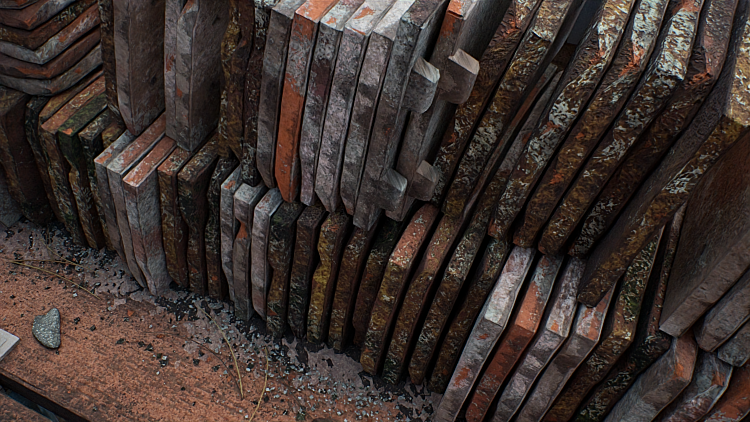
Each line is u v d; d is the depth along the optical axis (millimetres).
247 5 405
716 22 356
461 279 444
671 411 416
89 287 646
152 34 496
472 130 419
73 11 576
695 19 360
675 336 403
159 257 602
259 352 588
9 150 609
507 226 443
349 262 501
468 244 461
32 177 650
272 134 448
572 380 468
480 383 475
